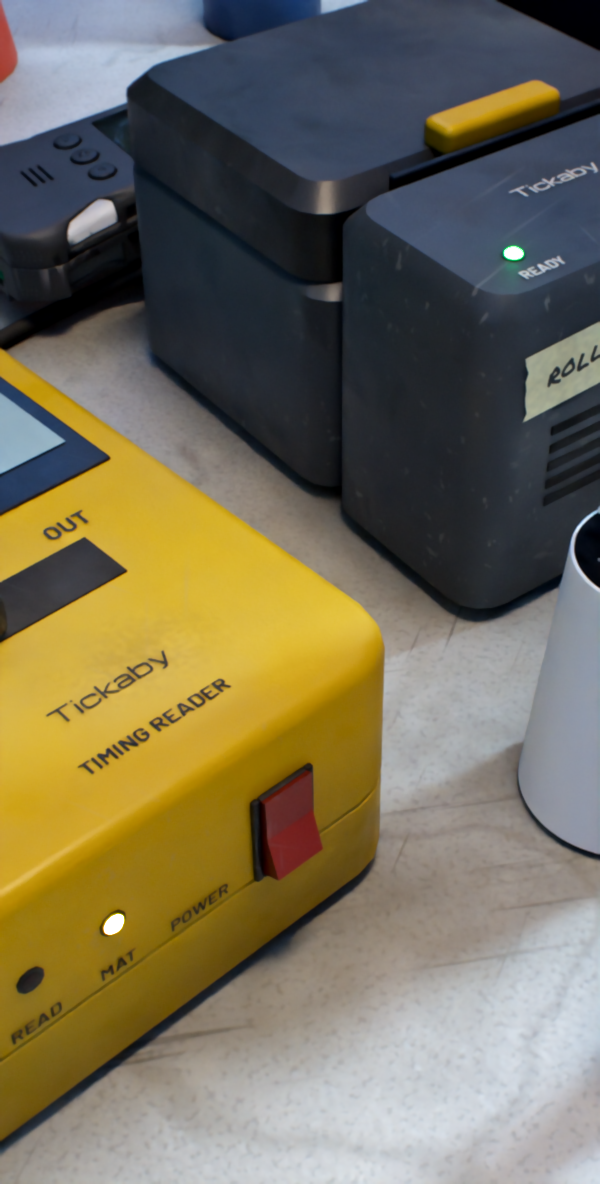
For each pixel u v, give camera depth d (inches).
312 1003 14.63
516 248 16.22
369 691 13.88
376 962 14.96
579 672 14.70
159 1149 13.58
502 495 17.09
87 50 29.48
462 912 15.39
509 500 17.19
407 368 17.00
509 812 16.30
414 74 19.46
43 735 13.00
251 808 13.40
